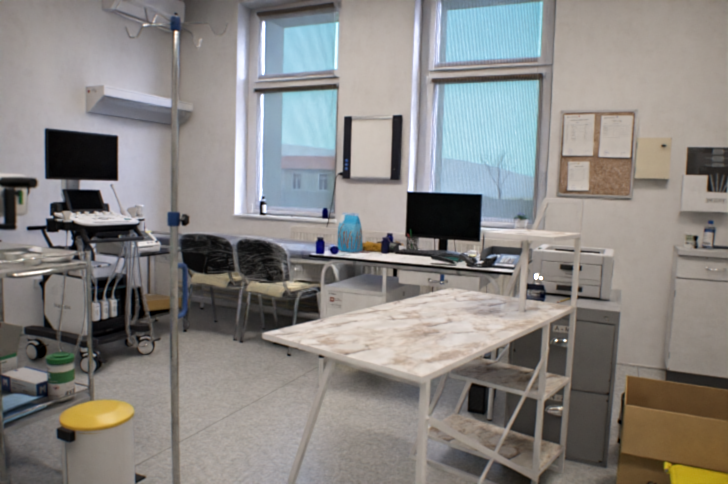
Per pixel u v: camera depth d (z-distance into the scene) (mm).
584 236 4063
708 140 3681
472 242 4284
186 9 5469
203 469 2364
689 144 3731
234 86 5285
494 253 3571
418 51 4619
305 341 1698
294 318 4041
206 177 5502
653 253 3875
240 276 4488
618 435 2819
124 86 4976
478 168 4516
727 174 3631
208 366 3723
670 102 3762
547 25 4227
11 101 4044
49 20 4264
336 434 2759
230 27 5259
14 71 4045
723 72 3613
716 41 3616
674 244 3814
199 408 3016
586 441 2502
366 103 4722
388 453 2574
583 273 2669
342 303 3306
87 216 3622
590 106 3982
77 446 1918
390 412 3055
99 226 3480
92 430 1914
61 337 3543
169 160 5545
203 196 5534
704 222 3726
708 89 3658
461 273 2987
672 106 3758
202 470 2356
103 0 4671
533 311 2229
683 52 3704
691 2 3660
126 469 2018
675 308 3548
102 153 3784
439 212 3600
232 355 3984
